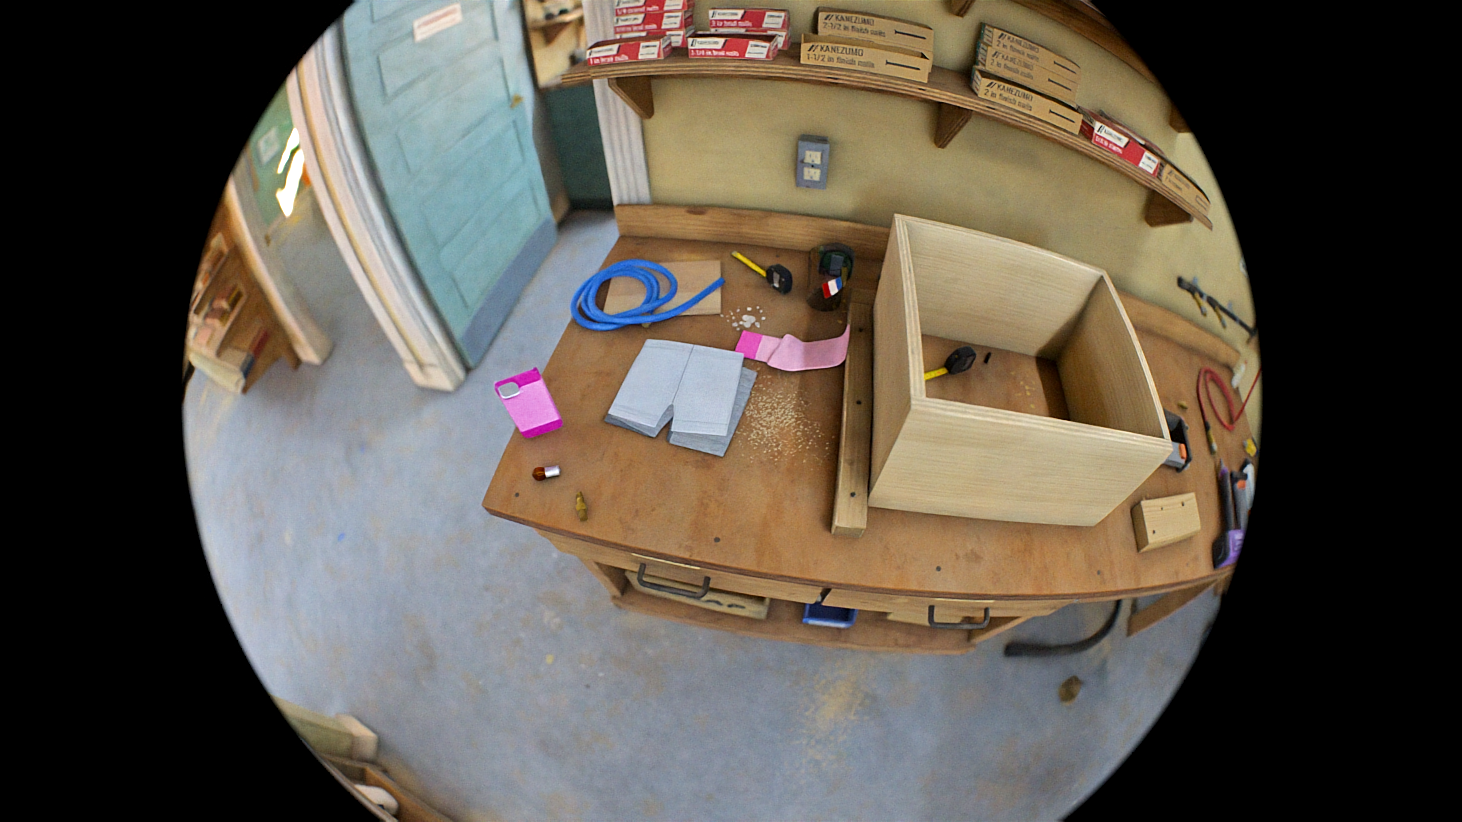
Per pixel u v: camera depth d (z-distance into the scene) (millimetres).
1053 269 702
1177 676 913
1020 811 836
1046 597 603
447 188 1615
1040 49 504
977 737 1092
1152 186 506
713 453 766
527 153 2109
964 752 1068
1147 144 515
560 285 2406
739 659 1346
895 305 672
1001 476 575
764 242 1080
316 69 692
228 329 1435
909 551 659
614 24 673
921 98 739
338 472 1756
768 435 789
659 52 639
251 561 1393
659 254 1086
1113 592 572
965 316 848
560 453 781
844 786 1062
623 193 1074
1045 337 827
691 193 1064
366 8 707
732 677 1312
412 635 1345
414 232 1494
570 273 2461
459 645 1344
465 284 1897
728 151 958
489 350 2155
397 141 1246
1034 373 846
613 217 2771
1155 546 577
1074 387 771
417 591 1453
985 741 1076
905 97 748
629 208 1071
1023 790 899
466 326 1959
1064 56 526
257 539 1481
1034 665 1208
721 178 1017
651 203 1098
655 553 689
